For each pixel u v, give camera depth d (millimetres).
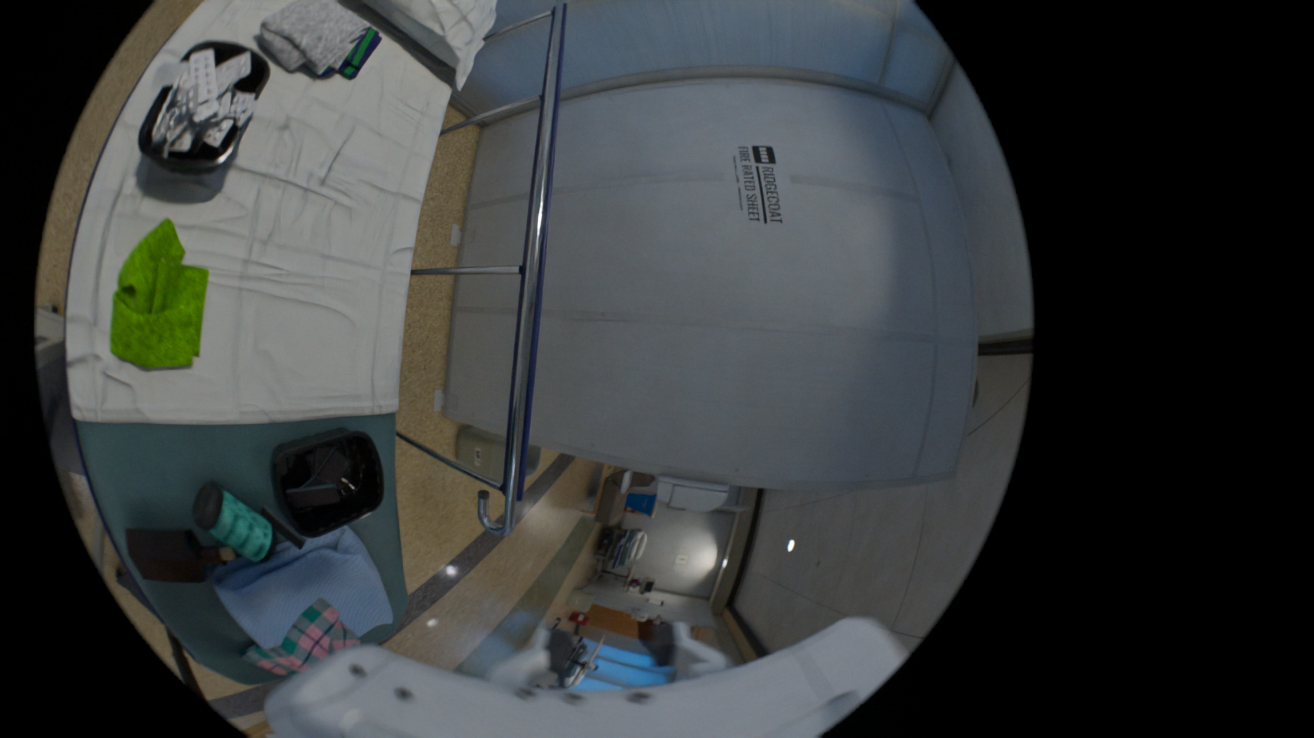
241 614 162
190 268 216
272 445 332
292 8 181
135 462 114
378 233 487
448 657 1511
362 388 480
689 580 4872
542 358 1339
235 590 164
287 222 342
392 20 357
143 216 134
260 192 294
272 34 188
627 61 1028
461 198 1628
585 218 1282
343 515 380
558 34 511
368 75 392
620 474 3704
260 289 318
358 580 367
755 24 567
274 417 338
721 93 958
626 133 1200
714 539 5230
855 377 671
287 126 300
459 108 1485
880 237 611
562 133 1377
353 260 451
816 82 677
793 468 765
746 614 2897
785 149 827
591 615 4817
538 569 2802
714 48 794
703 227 1022
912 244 508
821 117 707
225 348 274
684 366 1033
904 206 514
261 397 322
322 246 399
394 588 497
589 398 1213
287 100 283
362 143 425
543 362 1335
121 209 94
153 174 130
